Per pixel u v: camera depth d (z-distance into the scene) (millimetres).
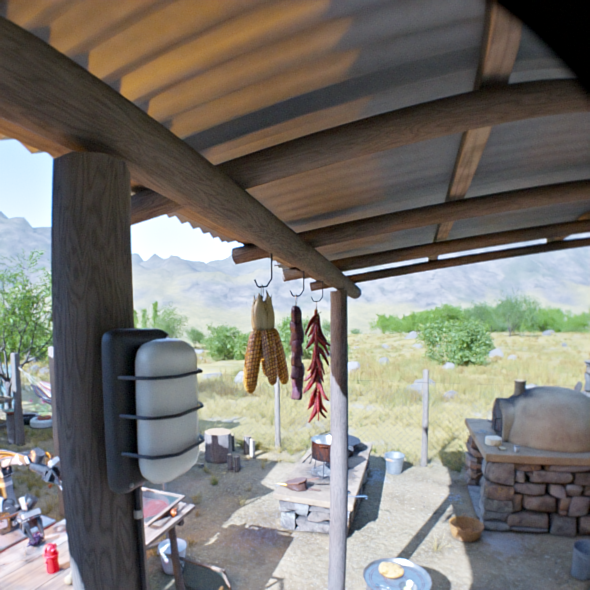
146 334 411
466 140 788
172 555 2366
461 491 4067
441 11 459
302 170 733
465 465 4432
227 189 680
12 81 301
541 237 1571
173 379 374
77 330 395
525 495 3093
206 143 798
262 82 631
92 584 403
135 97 605
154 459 361
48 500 4042
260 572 2813
